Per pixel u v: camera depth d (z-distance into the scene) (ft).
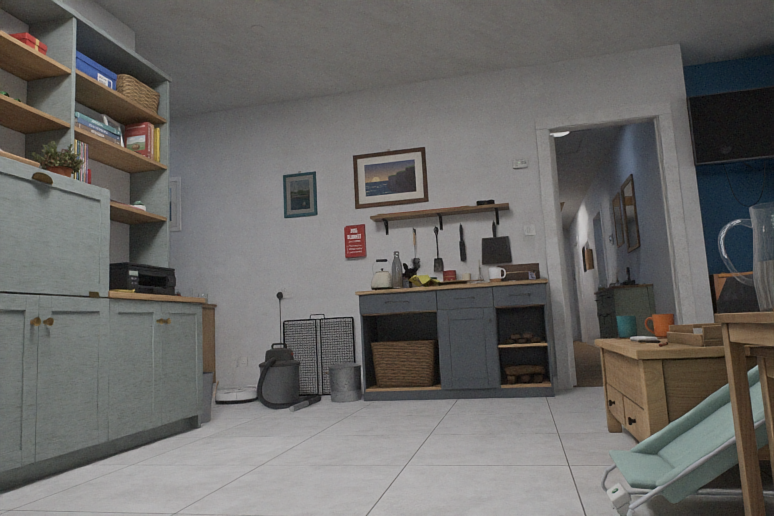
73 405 7.882
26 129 9.146
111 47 10.470
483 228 14.878
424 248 15.169
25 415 7.086
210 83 15.164
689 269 13.608
